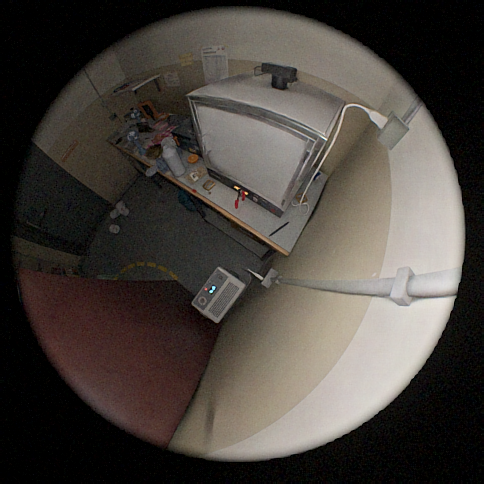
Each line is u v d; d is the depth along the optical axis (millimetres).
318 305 220
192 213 1736
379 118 149
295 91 335
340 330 131
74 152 805
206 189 782
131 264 1569
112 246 1644
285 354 194
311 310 230
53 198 835
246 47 326
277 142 353
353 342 98
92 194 1351
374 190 219
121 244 1649
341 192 445
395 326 62
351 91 297
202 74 582
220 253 1592
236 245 1612
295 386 113
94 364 155
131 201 1836
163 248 1622
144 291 769
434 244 51
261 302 620
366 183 268
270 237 703
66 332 151
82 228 1500
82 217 1432
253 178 583
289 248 685
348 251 230
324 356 120
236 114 336
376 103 257
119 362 234
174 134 767
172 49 388
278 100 302
